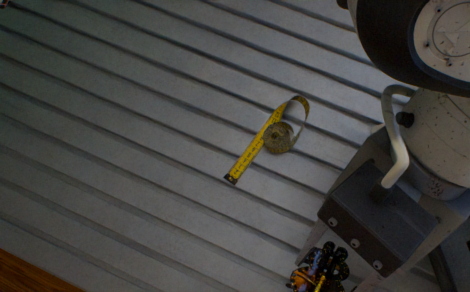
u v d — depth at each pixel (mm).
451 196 342
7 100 657
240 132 628
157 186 627
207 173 616
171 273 585
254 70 649
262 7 673
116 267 591
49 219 611
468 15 209
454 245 514
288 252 584
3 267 1398
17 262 1400
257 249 587
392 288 567
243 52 657
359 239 300
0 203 620
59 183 623
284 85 645
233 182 609
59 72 664
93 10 697
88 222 620
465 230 517
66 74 663
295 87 639
